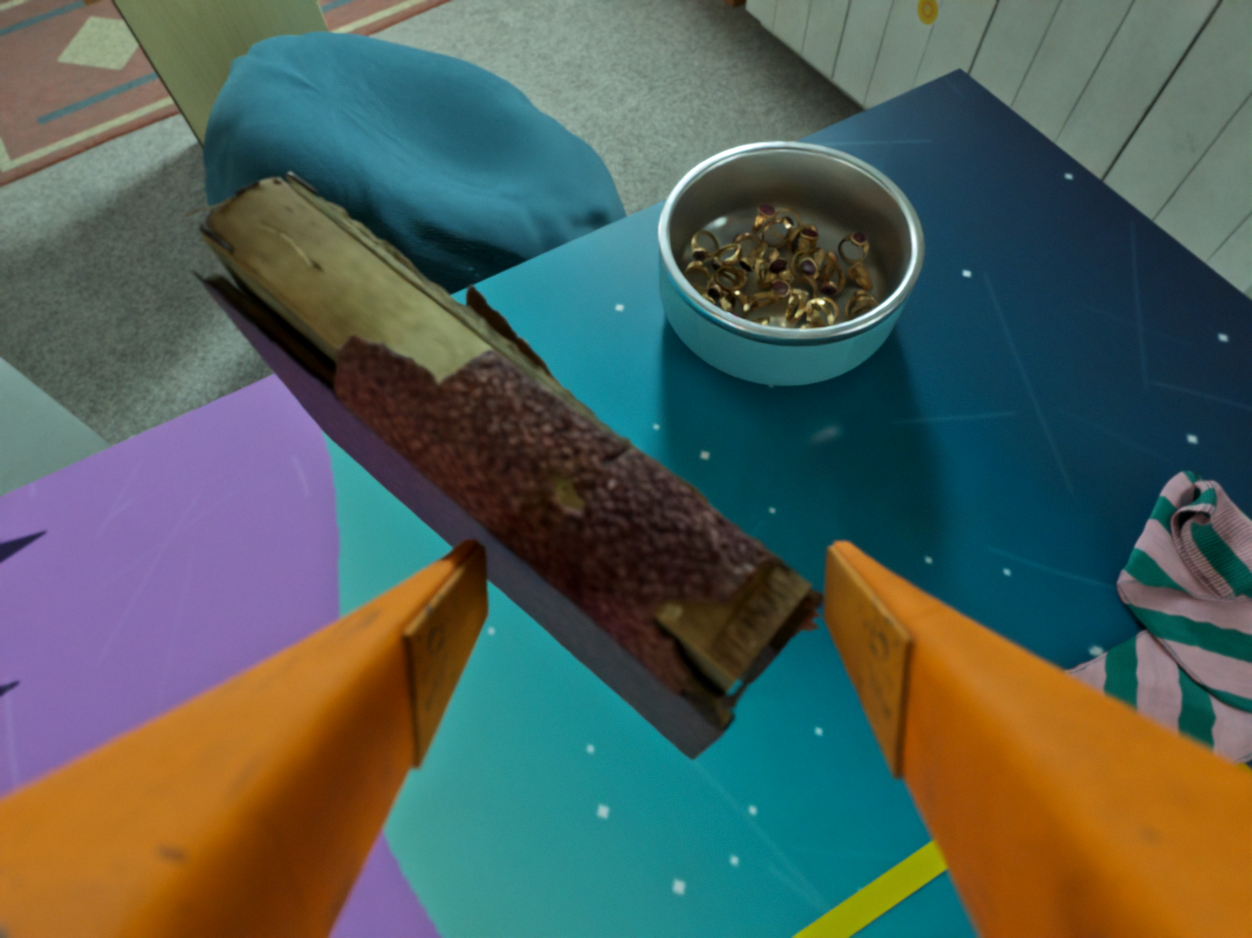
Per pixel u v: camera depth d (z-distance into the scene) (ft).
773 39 5.980
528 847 1.307
